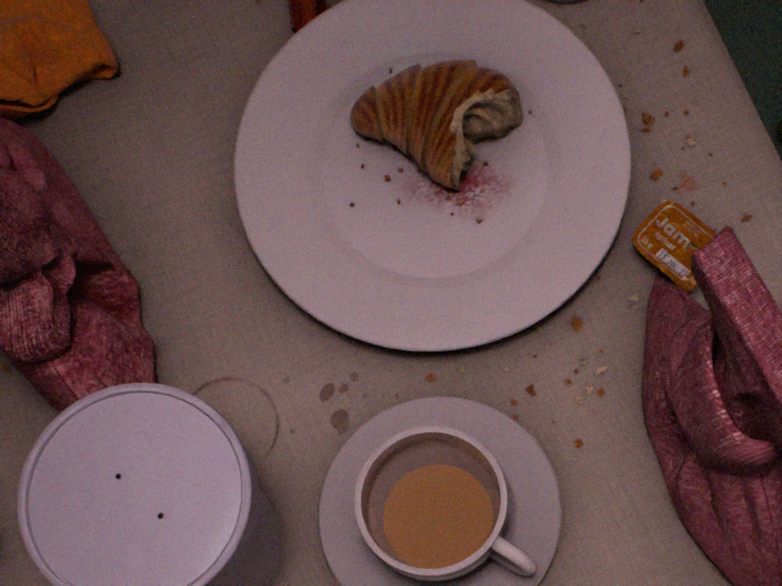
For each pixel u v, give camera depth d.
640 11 0.966
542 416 0.911
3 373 0.919
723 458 0.763
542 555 0.877
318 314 0.902
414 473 0.884
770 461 0.756
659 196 0.940
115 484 0.756
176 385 0.917
